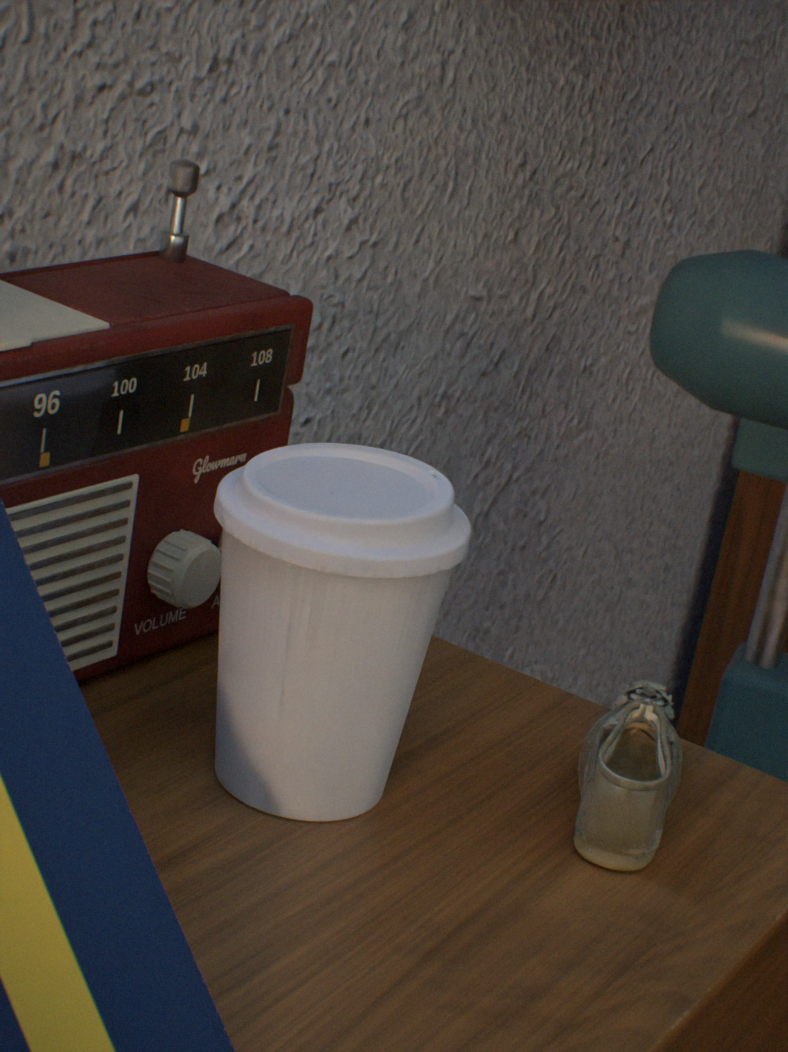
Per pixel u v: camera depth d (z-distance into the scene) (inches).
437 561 26.77
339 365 48.70
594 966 25.90
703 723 78.27
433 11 46.89
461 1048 23.68
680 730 78.89
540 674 67.01
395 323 50.41
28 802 22.45
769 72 67.14
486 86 50.36
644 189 61.15
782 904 28.23
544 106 53.50
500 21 49.84
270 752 27.76
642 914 27.35
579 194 57.23
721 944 26.93
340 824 28.30
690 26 60.13
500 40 50.18
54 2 35.39
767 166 69.91
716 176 65.98
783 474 48.45
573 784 30.68
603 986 25.48
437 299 51.91
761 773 32.12
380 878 27.10
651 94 59.28
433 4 46.78
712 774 31.79
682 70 60.69
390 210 48.31
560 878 27.92
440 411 54.19
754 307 46.37
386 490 27.73
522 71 51.75
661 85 59.70
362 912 26.20
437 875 27.43
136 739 29.59
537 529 62.66
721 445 75.36
